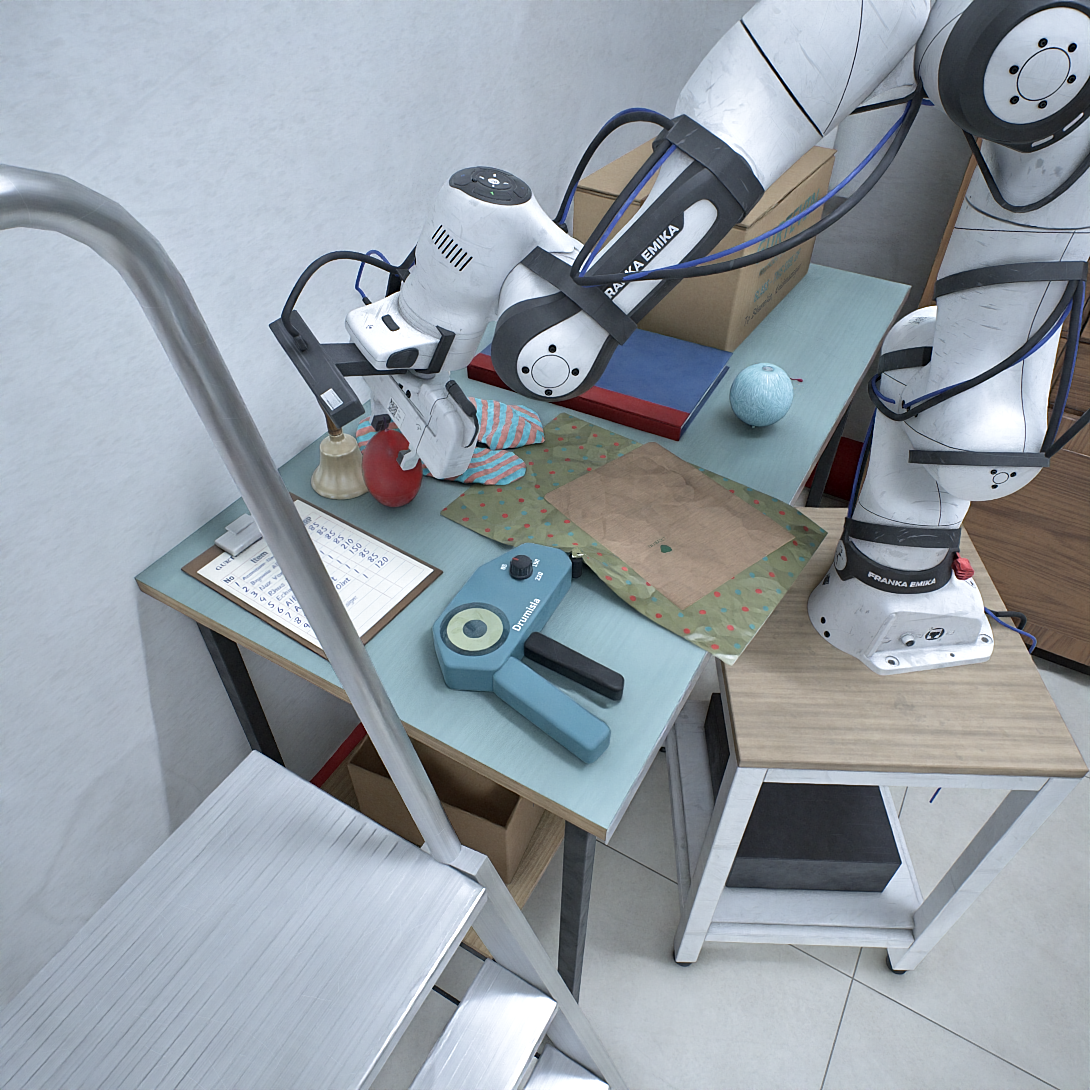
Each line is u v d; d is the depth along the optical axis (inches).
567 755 28.50
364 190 38.82
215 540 35.70
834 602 39.50
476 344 31.34
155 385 32.45
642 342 47.35
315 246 37.34
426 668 31.25
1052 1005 50.80
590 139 56.28
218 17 29.25
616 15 53.42
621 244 25.10
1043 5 20.14
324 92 34.64
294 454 41.14
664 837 58.76
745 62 23.61
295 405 39.93
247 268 34.38
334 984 23.08
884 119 60.30
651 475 39.73
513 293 27.95
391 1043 22.22
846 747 35.90
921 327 32.96
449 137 42.94
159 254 14.96
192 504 36.38
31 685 32.37
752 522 37.23
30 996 22.79
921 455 30.40
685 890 50.60
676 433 41.60
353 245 39.50
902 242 68.22
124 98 27.35
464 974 52.02
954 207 52.24
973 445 28.46
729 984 51.64
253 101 31.75
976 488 29.30
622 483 39.27
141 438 32.77
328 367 28.89
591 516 37.52
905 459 34.70
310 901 24.78
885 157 23.07
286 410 39.50
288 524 18.30
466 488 39.12
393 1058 48.62
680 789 55.63
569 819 27.48
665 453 40.94
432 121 41.31
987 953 53.03
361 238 39.81
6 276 26.08
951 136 61.98
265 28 31.08
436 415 31.92
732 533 36.71
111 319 29.79
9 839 34.11
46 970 23.33
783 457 40.96
